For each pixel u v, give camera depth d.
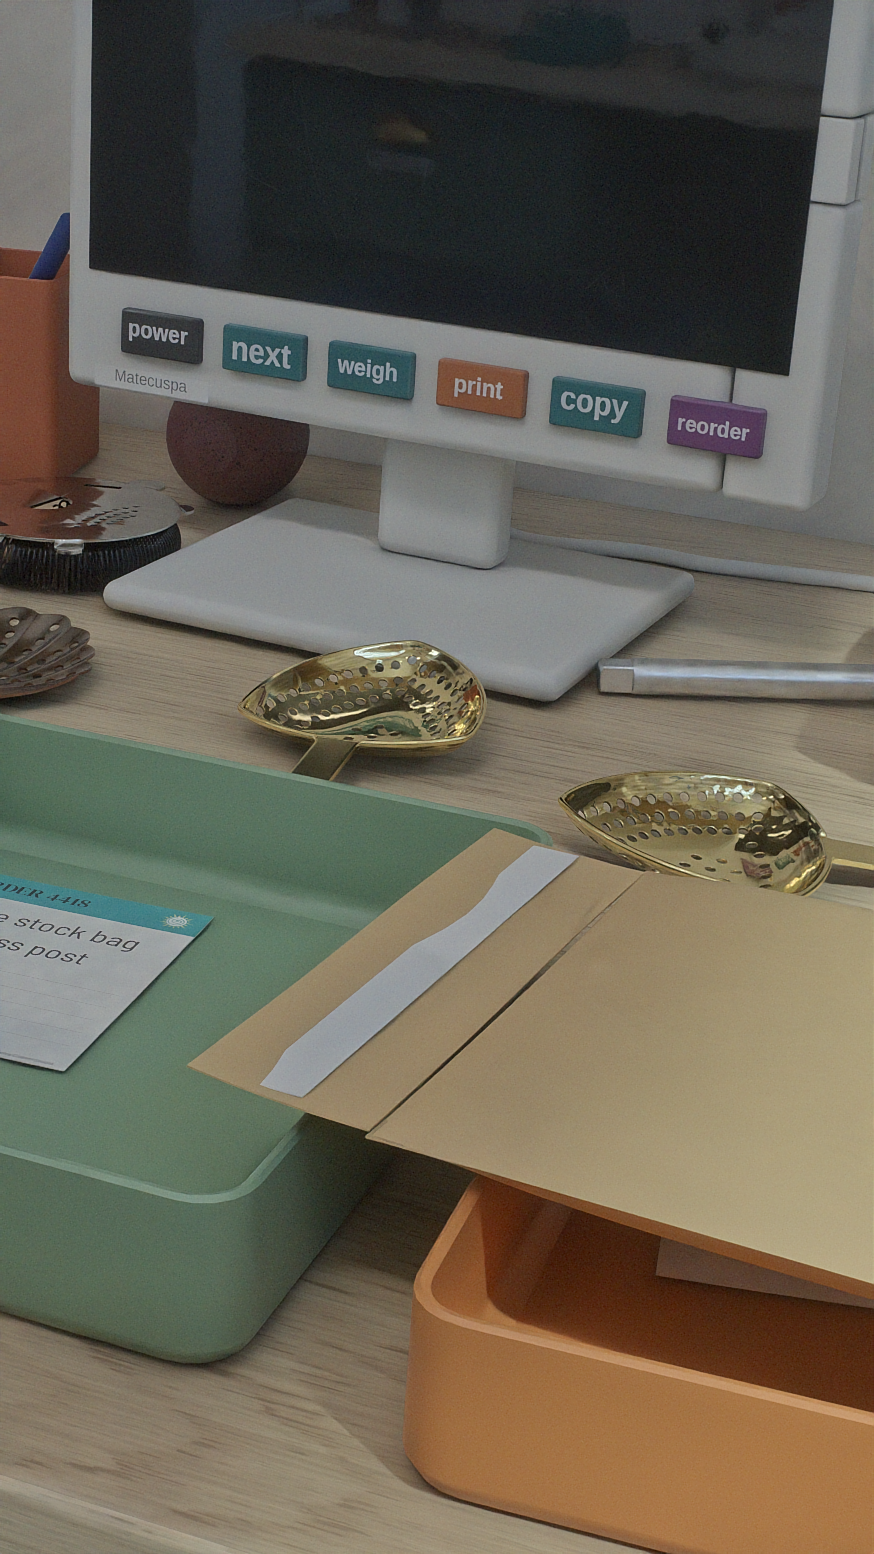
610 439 0.826
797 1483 0.391
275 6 0.826
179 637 0.844
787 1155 0.423
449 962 0.511
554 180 0.804
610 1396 0.397
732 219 0.782
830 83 0.756
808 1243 0.411
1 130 1.104
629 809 0.693
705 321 0.797
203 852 0.642
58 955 0.597
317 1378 0.449
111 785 0.645
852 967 0.493
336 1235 0.495
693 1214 0.419
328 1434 0.434
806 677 0.814
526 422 0.838
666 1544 0.405
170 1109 0.532
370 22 0.813
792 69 0.758
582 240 0.806
